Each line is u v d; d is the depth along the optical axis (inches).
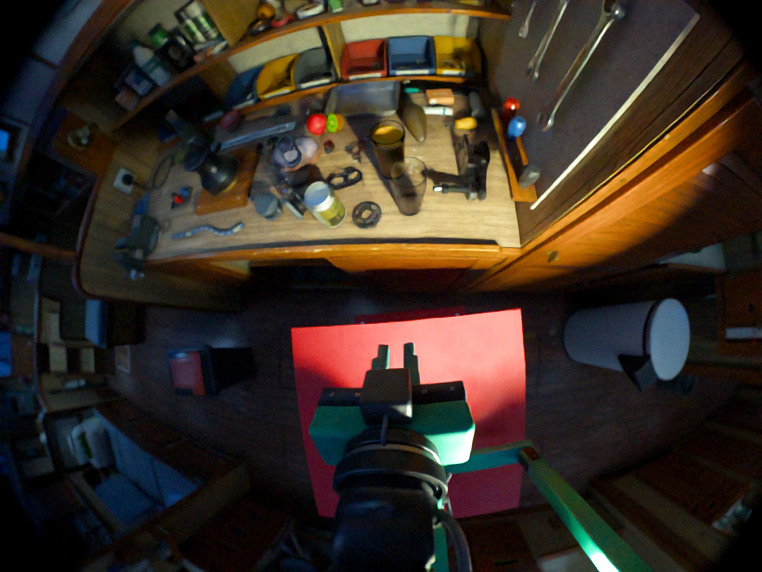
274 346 56.16
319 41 22.74
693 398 37.75
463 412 5.48
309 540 44.38
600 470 41.00
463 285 39.14
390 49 23.51
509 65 14.87
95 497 21.47
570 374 47.43
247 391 55.19
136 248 21.98
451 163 21.31
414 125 20.43
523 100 14.35
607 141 7.44
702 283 20.78
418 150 21.87
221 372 42.31
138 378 60.49
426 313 53.11
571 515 6.55
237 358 49.45
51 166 19.90
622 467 39.63
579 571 21.61
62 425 26.55
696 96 2.21
